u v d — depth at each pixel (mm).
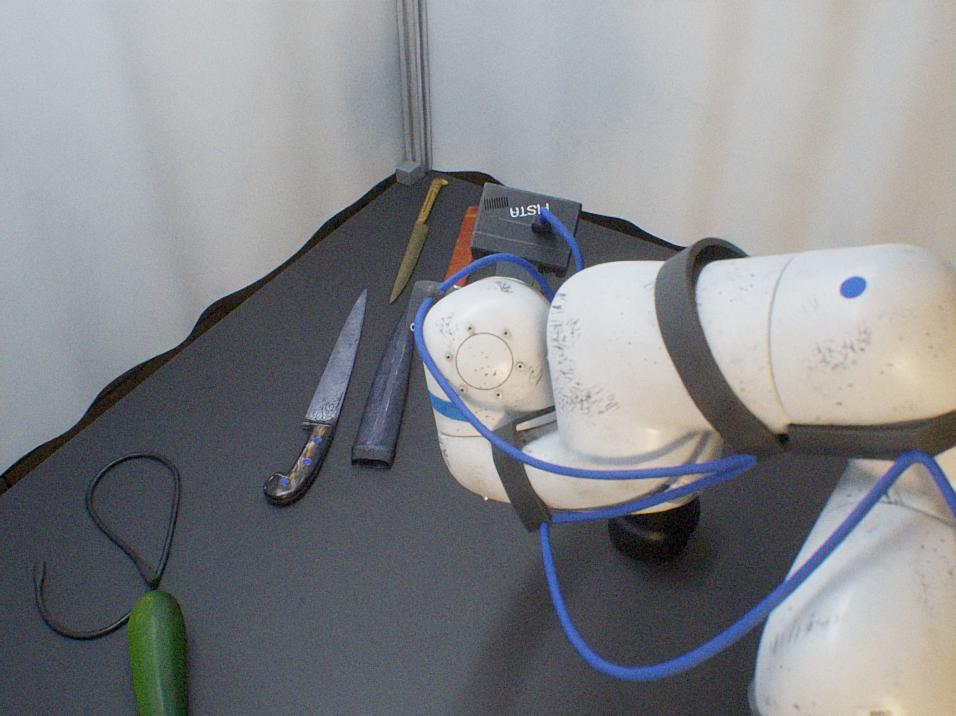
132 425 1051
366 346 1149
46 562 912
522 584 892
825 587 338
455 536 934
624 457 431
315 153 1270
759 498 967
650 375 409
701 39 1106
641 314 413
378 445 1004
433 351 498
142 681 772
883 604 323
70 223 967
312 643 845
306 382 1102
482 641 846
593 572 901
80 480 991
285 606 875
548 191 1361
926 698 309
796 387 363
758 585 888
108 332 1071
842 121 1091
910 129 1027
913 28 965
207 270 1182
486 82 1343
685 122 1184
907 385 339
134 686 775
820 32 1029
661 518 859
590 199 1352
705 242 419
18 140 872
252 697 806
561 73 1235
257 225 1207
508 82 1303
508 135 1359
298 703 802
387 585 892
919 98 1002
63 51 875
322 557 916
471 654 836
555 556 915
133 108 962
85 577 899
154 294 1089
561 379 448
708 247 435
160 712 754
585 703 800
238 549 924
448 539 932
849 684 314
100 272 1026
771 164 1157
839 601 330
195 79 1035
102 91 920
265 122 1143
